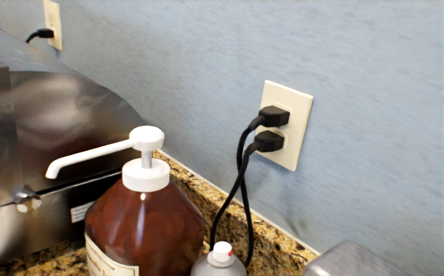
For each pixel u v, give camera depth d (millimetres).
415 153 393
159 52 655
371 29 390
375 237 455
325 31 426
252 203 594
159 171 472
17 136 457
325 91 447
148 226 460
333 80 436
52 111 479
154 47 661
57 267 589
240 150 481
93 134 530
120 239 457
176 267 500
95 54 818
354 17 399
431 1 345
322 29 428
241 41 517
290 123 488
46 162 505
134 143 443
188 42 595
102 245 472
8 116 440
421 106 376
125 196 467
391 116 400
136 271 467
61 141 505
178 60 624
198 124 635
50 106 474
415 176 400
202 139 638
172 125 689
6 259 528
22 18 1057
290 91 476
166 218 473
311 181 500
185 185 656
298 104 473
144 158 465
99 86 503
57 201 536
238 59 530
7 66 416
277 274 551
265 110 477
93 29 794
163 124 709
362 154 437
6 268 579
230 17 519
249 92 533
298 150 495
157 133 449
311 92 461
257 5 482
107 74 806
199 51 582
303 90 469
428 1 346
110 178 575
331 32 421
